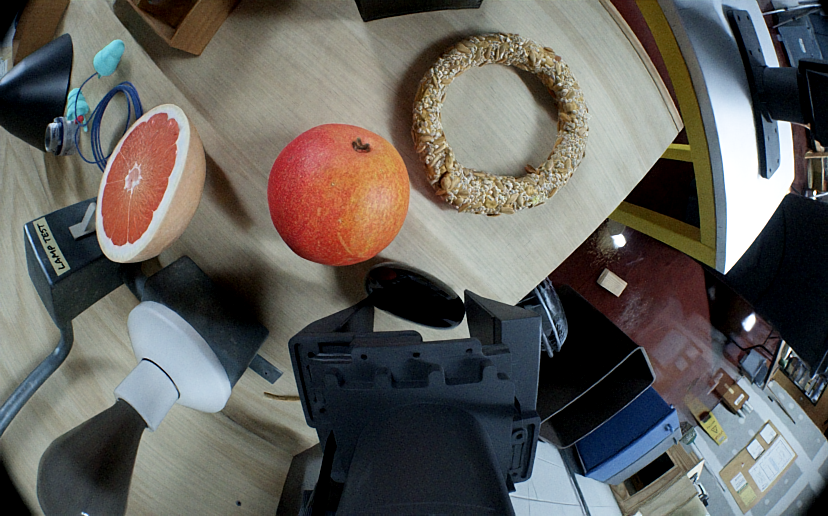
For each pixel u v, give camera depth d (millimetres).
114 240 100
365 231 110
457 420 84
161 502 111
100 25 78
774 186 146
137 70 116
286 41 130
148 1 77
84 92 105
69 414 79
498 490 56
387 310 168
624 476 953
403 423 80
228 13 114
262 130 151
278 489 232
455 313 173
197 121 143
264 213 171
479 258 188
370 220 108
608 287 1209
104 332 174
